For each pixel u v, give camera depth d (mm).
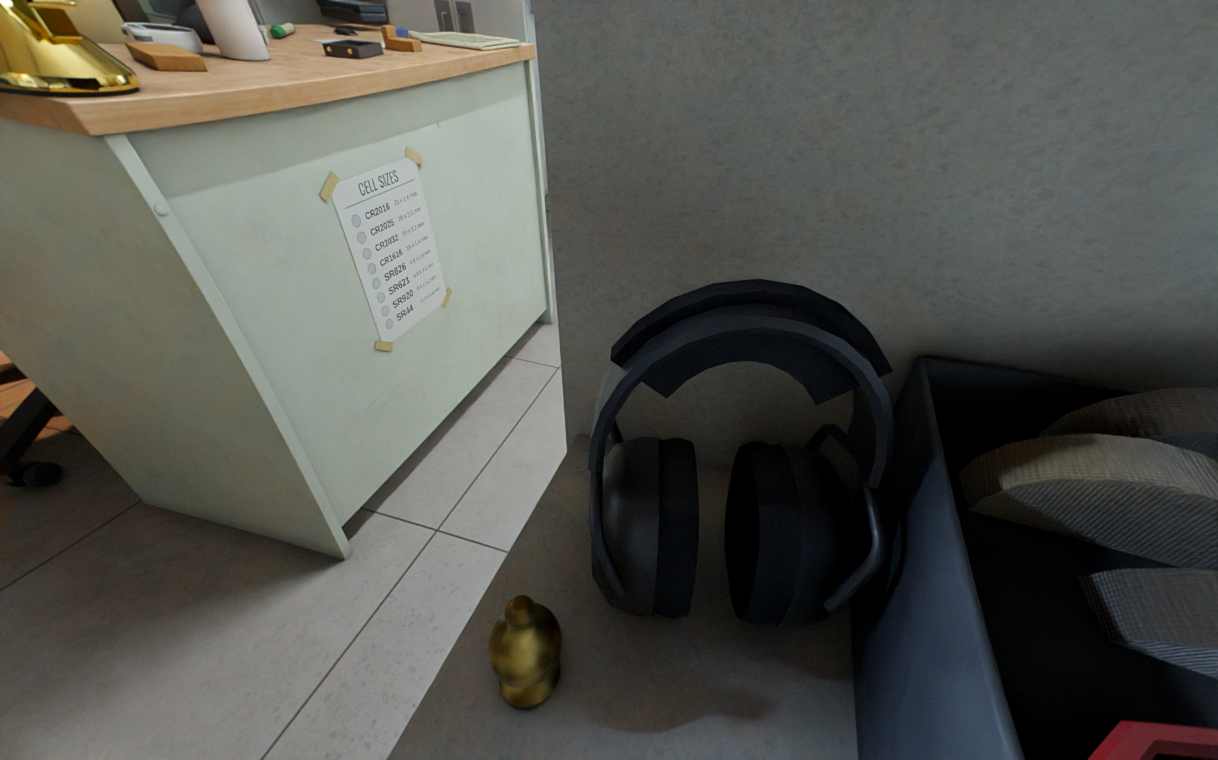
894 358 295
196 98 630
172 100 611
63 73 548
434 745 248
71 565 1020
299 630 908
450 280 1154
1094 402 262
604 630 288
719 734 252
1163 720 173
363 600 946
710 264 297
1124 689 179
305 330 829
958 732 162
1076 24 206
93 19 808
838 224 264
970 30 213
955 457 256
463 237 1169
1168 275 239
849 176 251
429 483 1159
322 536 979
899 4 215
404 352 1056
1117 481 199
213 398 810
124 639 911
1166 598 181
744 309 193
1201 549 207
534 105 1332
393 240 966
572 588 308
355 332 924
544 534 337
